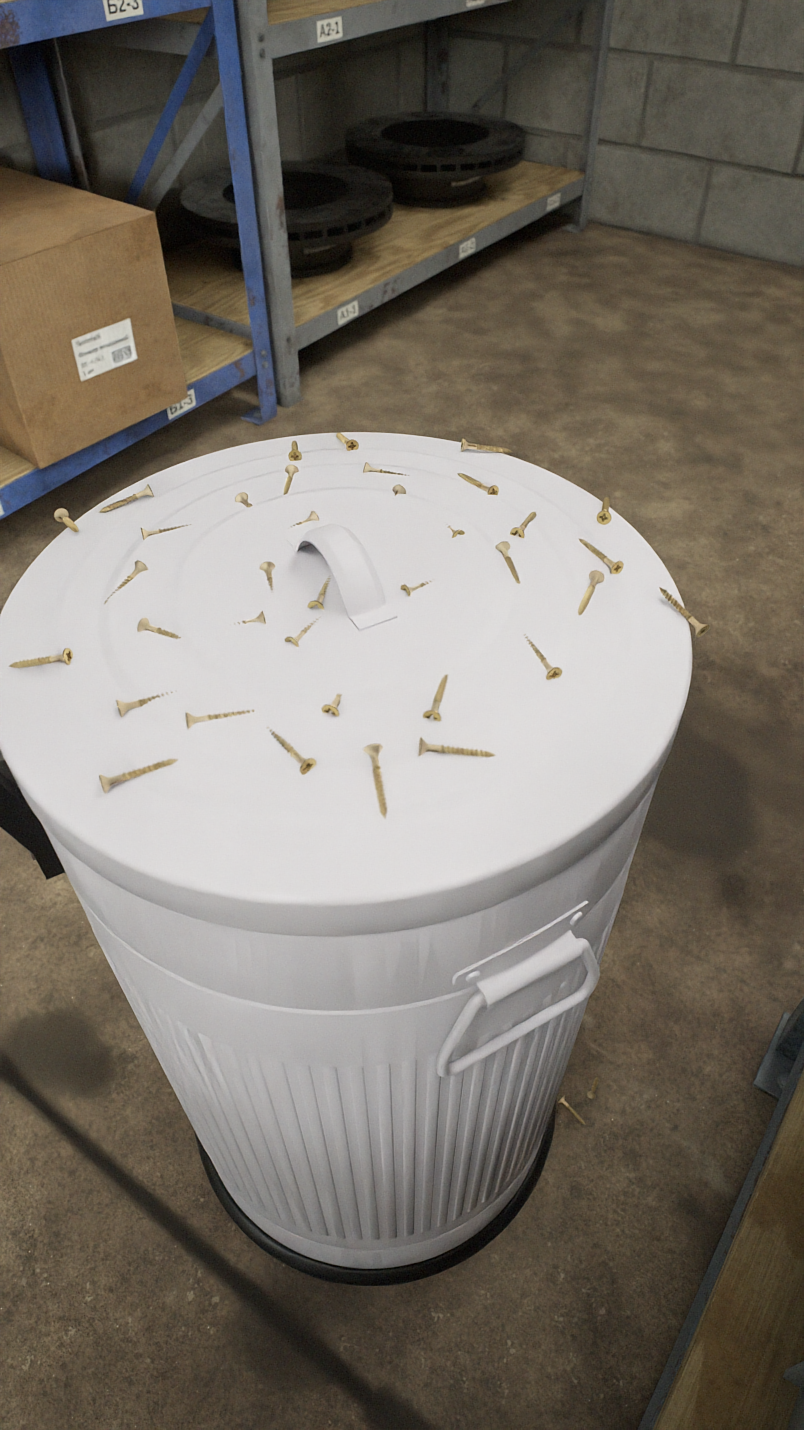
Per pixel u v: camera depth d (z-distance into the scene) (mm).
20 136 1555
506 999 395
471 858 310
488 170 1984
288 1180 546
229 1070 435
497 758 333
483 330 1937
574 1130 783
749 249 2221
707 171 2172
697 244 2290
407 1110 449
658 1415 483
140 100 1714
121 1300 694
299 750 332
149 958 376
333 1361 665
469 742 337
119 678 362
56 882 966
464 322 1967
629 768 338
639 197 2301
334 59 2078
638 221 2340
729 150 2112
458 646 366
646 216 2320
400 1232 622
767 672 1186
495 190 2185
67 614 394
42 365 1216
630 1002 866
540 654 366
